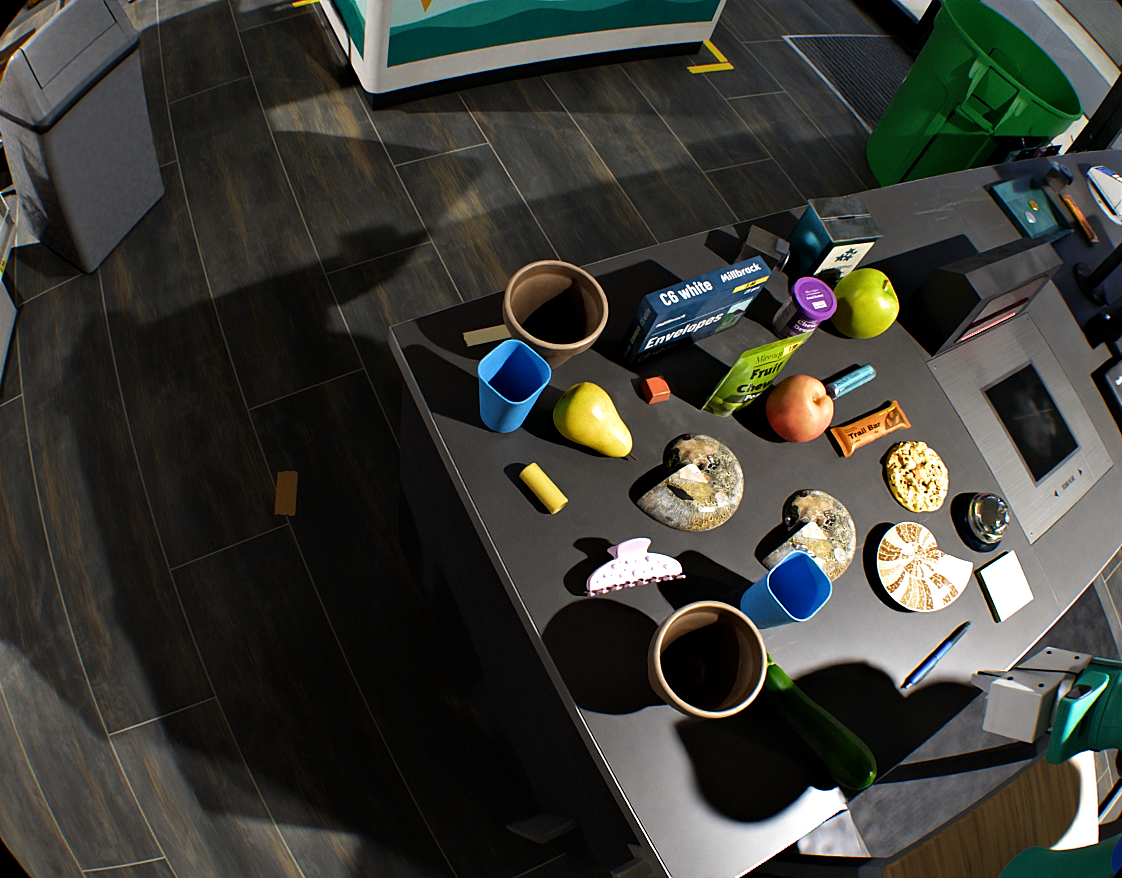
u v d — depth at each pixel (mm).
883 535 931
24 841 1153
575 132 2392
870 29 3174
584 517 862
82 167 1543
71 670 1428
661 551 864
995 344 1122
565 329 937
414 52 2097
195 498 1674
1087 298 1255
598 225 2241
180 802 1376
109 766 1360
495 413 833
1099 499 1047
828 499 918
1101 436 1107
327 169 2140
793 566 810
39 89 1224
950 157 2281
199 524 1651
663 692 704
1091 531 1016
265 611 1607
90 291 1823
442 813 1506
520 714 1137
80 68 1312
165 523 1632
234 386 1808
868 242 1008
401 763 1535
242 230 1997
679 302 861
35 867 1124
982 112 2065
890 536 908
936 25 2075
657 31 2477
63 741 1345
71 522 1571
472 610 1158
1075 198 1411
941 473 972
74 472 1621
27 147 1392
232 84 2227
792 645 847
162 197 1992
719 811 752
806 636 855
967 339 1106
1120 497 1063
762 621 812
